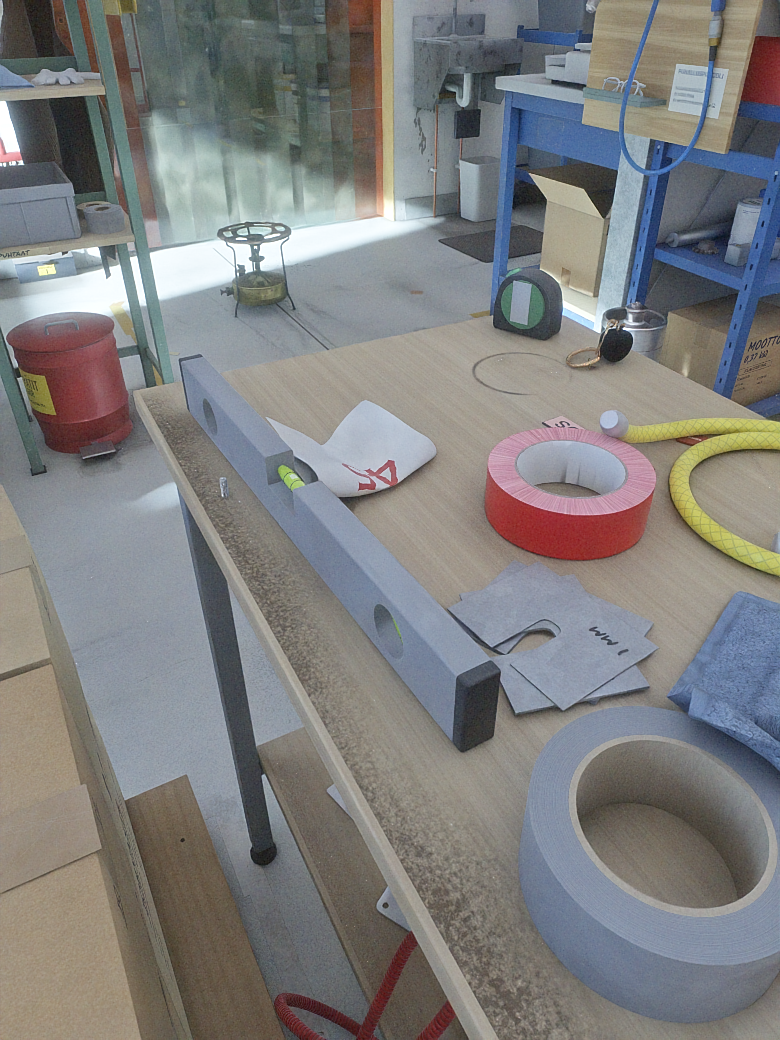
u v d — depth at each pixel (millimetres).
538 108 2426
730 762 332
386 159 4126
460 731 385
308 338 2892
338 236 4019
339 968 1056
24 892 424
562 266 2686
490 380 755
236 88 6374
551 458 587
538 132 2513
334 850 943
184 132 6743
